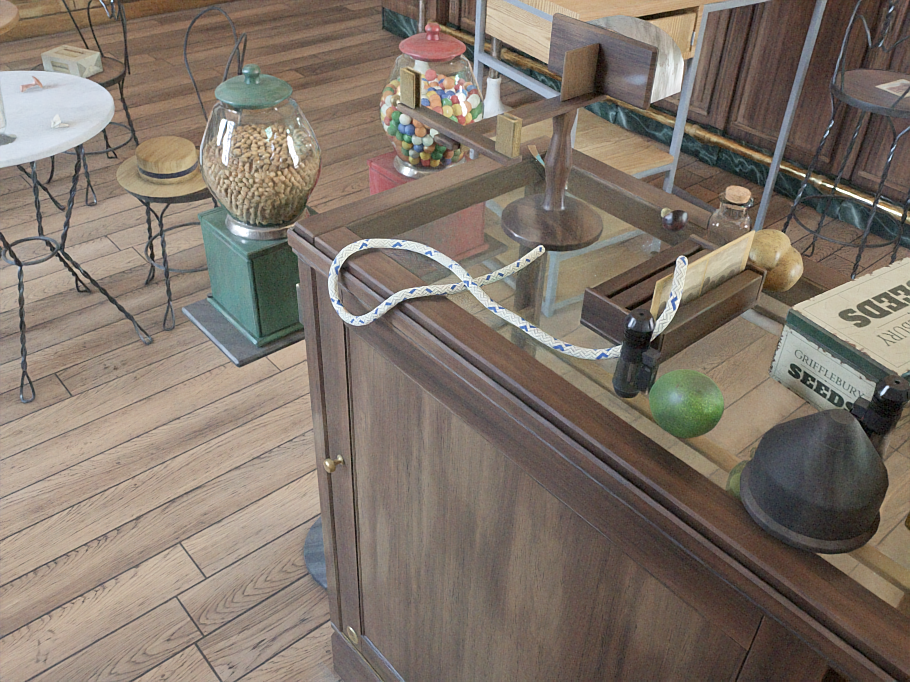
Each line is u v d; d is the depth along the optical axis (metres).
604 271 2.962
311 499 2.174
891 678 0.655
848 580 0.712
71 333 2.690
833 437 0.711
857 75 2.660
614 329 0.950
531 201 1.174
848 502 0.708
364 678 1.666
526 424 0.898
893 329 0.847
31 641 1.829
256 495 2.179
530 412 0.887
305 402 2.468
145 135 3.876
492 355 0.938
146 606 1.908
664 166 2.760
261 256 1.325
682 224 1.150
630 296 0.960
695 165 3.815
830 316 0.861
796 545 0.736
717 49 3.603
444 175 1.283
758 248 1.032
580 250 2.751
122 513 2.118
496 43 3.957
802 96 3.387
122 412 2.409
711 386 0.794
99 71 3.230
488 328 0.978
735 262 0.990
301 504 2.160
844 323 0.852
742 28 3.457
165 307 2.819
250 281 1.335
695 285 0.950
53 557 2.005
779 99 3.466
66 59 3.132
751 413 2.494
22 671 1.773
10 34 4.787
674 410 0.794
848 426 0.710
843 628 0.679
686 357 2.697
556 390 0.895
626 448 0.829
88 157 3.679
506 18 2.577
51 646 1.821
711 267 0.955
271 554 2.033
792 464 0.725
